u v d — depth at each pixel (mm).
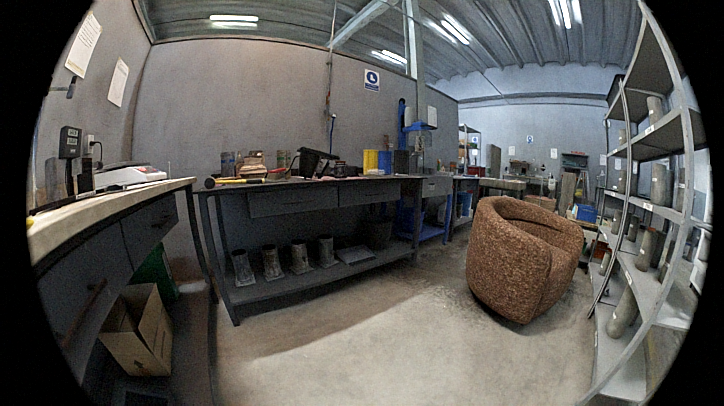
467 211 2903
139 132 729
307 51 1430
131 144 694
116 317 229
